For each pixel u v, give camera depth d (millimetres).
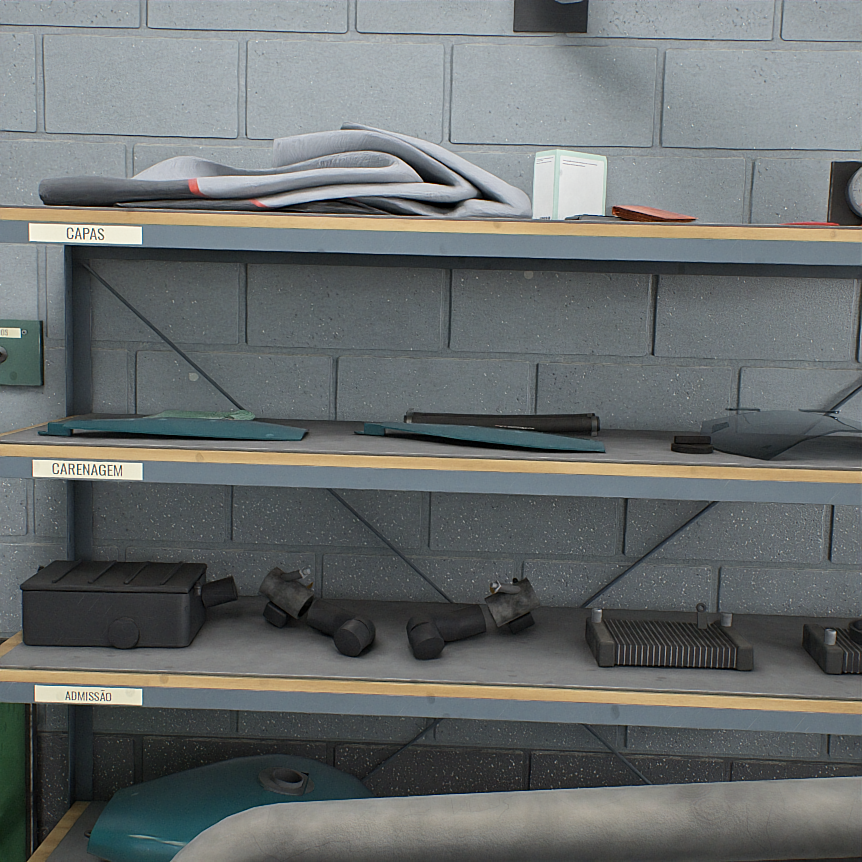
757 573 2223
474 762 2286
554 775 2284
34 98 2164
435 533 2235
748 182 2142
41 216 1685
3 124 2172
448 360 2195
